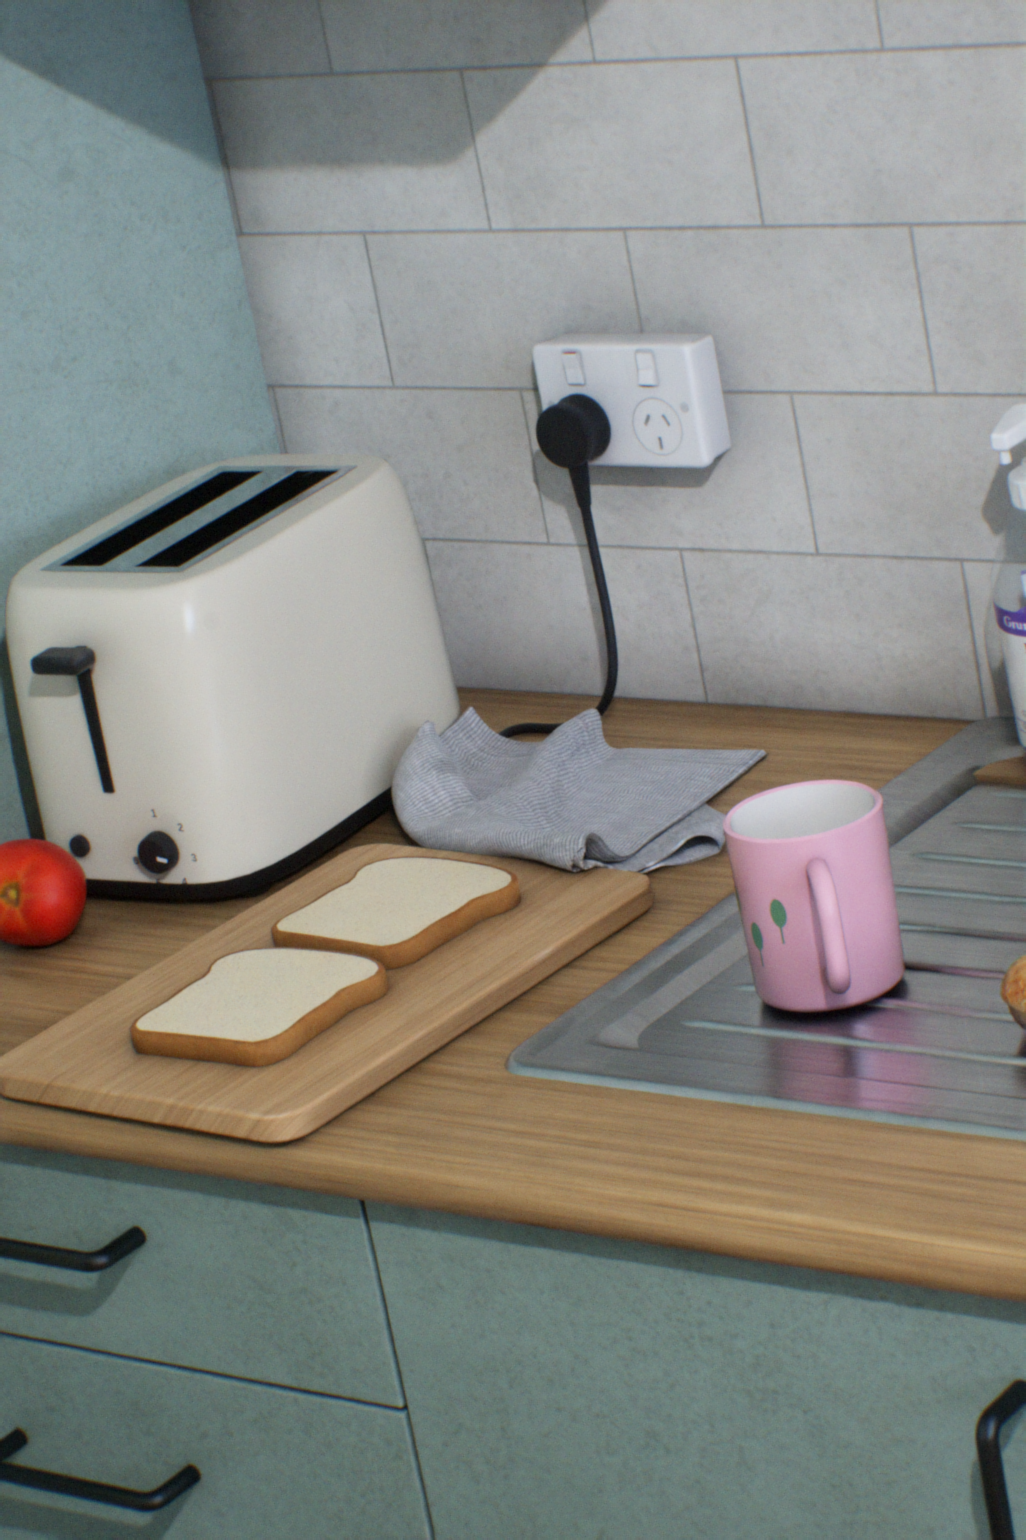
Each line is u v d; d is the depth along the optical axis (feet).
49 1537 8.163
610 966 7.751
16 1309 7.971
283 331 9.277
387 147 8.926
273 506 8.720
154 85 9.031
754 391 8.609
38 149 8.776
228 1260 7.579
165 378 9.112
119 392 9.005
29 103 8.748
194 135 9.136
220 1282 7.613
